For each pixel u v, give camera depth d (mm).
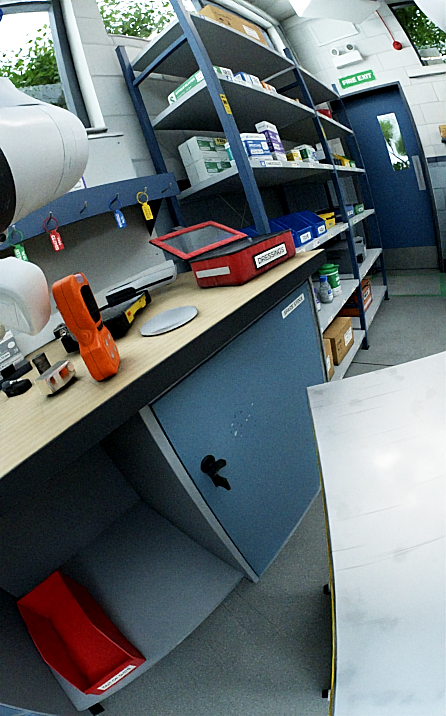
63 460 235
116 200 657
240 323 420
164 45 689
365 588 98
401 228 2579
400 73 1528
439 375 222
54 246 538
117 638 406
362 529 133
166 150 1026
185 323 423
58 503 733
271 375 566
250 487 538
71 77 735
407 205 2403
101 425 268
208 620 577
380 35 1349
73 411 271
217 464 432
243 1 1289
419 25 1902
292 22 1744
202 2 1192
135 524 855
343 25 1475
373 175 2485
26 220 498
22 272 251
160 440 376
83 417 254
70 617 492
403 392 226
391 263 2855
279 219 1168
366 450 188
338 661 63
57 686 227
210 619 580
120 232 884
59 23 579
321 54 1869
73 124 167
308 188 1962
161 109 979
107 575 658
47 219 534
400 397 222
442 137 1593
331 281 1345
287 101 946
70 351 472
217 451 460
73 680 245
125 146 853
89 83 739
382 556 111
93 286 831
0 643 245
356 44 1576
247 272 539
